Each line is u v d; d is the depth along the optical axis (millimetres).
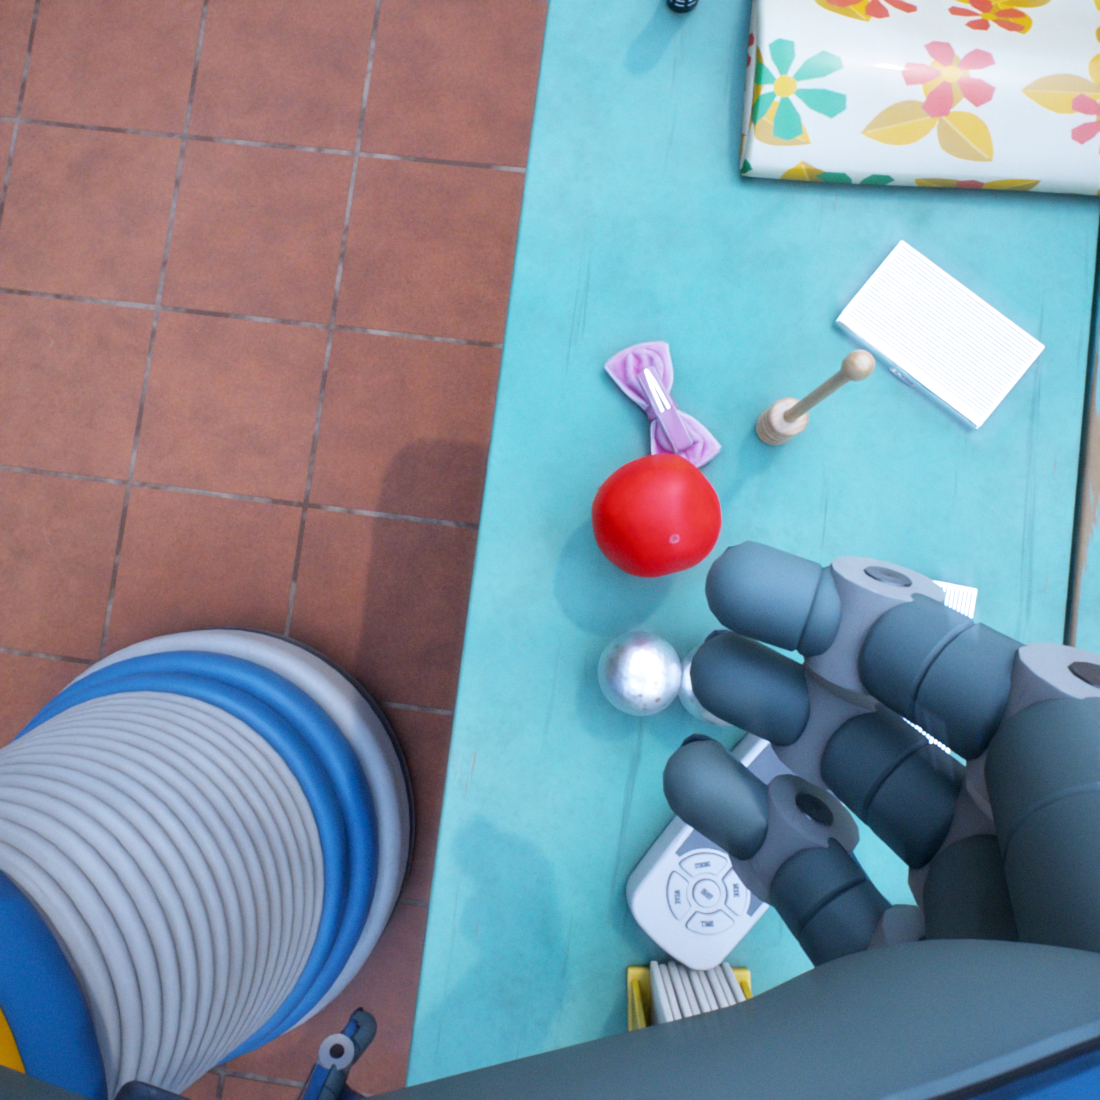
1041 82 361
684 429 371
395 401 1153
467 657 386
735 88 398
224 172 1190
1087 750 101
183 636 1026
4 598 1162
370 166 1179
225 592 1146
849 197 391
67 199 1200
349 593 1137
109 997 564
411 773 1115
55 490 1170
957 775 149
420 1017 376
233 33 1205
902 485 380
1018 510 376
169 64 1206
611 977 372
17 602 1161
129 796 687
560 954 374
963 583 375
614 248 396
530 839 378
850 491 381
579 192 399
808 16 374
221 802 762
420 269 1165
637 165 398
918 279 380
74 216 1197
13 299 1194
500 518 390
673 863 352
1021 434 379
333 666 1082
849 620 153
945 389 376
